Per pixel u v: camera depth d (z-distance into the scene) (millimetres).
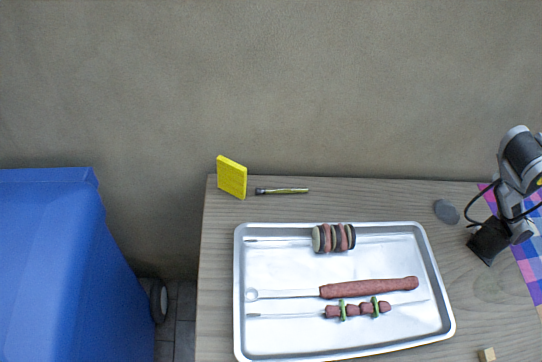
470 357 454
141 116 574
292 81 538
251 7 419
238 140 650
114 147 634
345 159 719
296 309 506
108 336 599
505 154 386
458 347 469
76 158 649
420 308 521
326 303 519
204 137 636
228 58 491
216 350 445
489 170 788
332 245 573
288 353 452
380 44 477
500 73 511
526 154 337
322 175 763
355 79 538
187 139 636
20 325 337
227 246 579
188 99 553
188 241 1004
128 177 721
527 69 495
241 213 635
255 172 738
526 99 564
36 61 432
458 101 579
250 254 570
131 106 551
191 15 421
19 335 327
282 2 415
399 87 552
